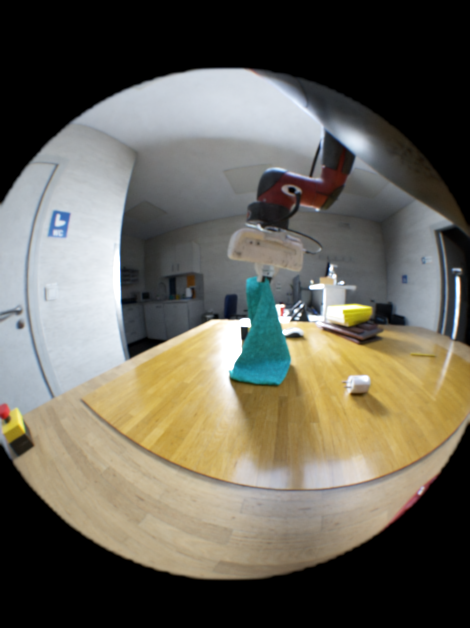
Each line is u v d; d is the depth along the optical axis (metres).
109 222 0.793
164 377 0.366
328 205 0.258
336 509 0.052
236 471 0.132
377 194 1.002
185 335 0.783
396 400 0.170
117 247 0.930
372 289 2.106
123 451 0.140
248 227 2.595
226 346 0.597
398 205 0.946
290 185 0.240
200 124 0.540
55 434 0.105
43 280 0.423
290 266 0.359
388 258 1.773
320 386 0.293
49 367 0.464
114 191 0.720
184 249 2.719
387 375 0.260
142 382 0.333
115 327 1.006
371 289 2.114
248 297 0.399
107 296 0.918
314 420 0.201
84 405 0.208
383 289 2.013
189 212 2.341
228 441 0.183
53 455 0.066
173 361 0.465
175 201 1.891
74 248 0.586
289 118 0.408
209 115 0.440
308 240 2.330
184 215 2.433
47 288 0.455
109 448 0.136
